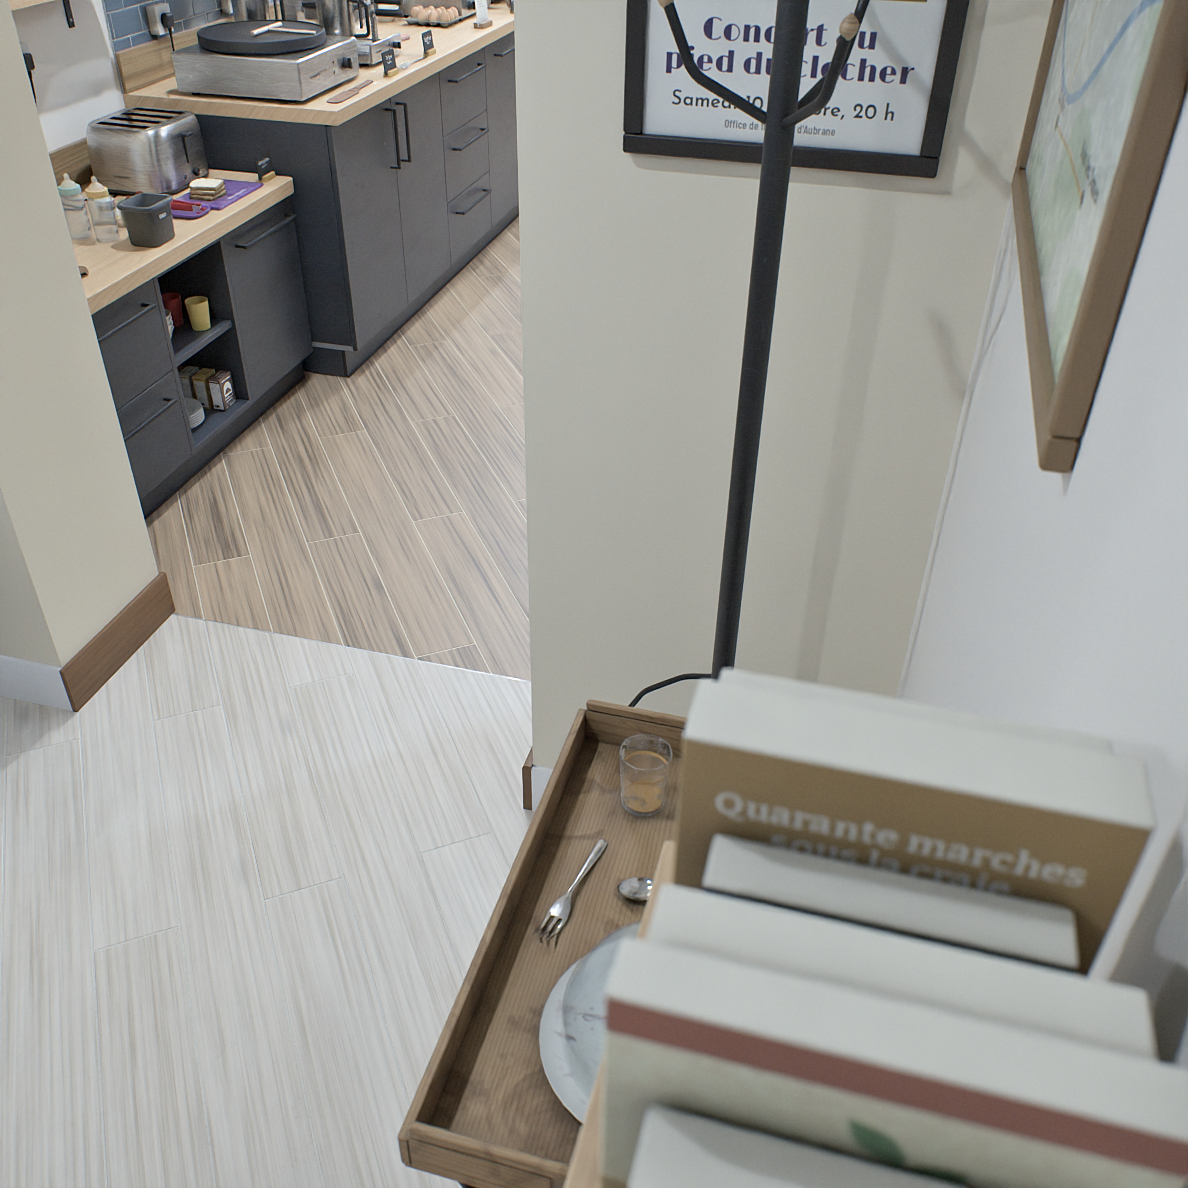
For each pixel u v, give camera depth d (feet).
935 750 1.230
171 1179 5.608
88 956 6.661
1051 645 2.251
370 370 13.275
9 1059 6.123
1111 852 1.176
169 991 6.475
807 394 5.427
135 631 8.927
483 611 9.456
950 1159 0.981
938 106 4.504
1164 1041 1.254
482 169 15.694
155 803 7.657
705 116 4.793
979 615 3.405
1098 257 2.090
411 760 8.015
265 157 11.546
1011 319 3.892
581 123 4.987
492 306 14.919
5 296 7.073
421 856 7.305
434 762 8.000
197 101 11.654
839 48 3.395
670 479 5.904
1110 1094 0.909
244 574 9.861
